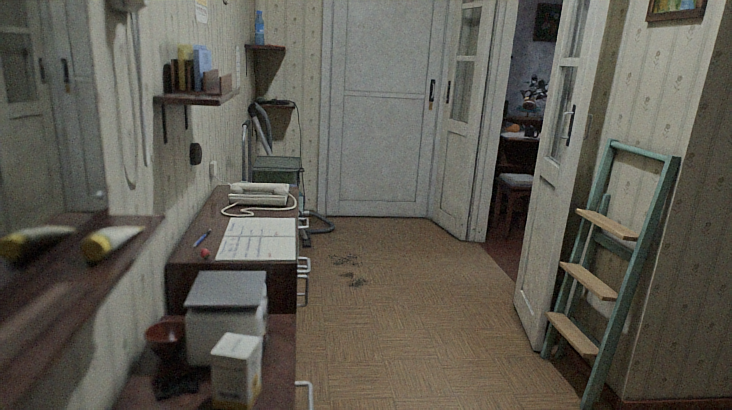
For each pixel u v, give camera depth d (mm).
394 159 3968
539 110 4926
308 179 3921
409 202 4086
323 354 2183
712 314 1842
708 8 1546
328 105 3762
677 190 1663
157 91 1169
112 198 899
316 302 2635
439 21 3671
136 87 1020
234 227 1505
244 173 2153
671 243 1725
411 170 4014
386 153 3945
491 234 3847
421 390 1985
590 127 2016
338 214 4046
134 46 968
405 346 2281
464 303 2721
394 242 3558
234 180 2565
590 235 2140
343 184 3981
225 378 886
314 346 2239
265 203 1724
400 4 3613
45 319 516
